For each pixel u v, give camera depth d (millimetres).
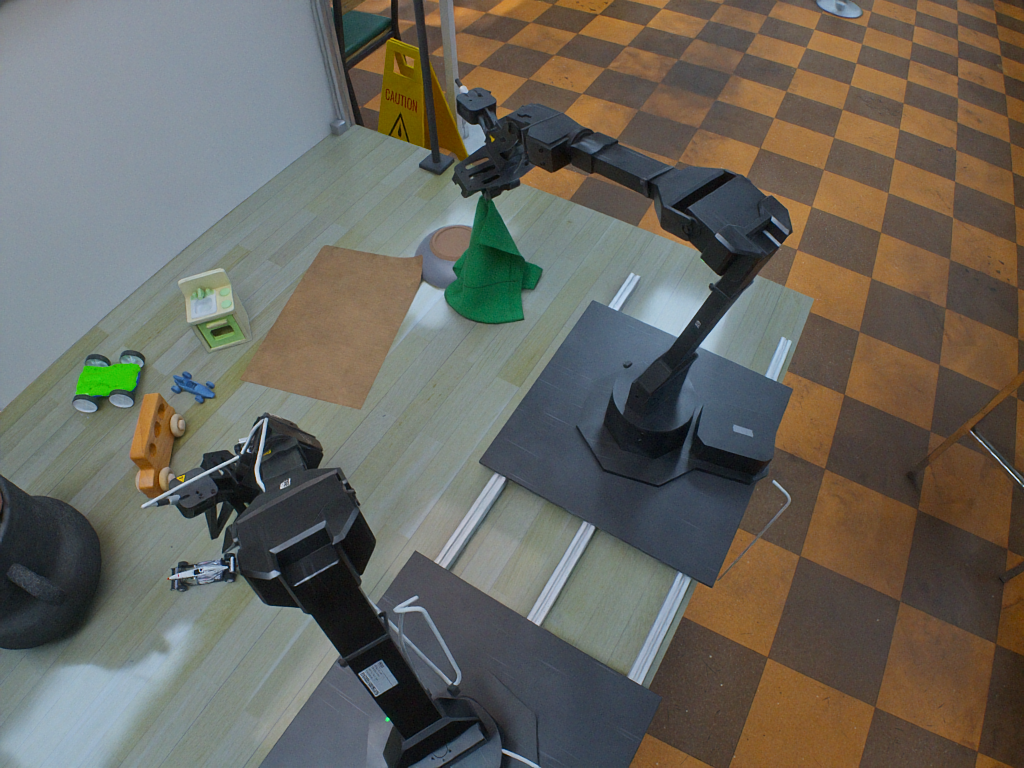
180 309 1153
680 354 762
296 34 1255
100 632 798
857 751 1335
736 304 1143
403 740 548
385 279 1188
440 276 1163
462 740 588
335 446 977
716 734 1380
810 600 1562
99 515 904
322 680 747
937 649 1464
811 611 1545
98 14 879
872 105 2995
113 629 801
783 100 2993
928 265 2296
